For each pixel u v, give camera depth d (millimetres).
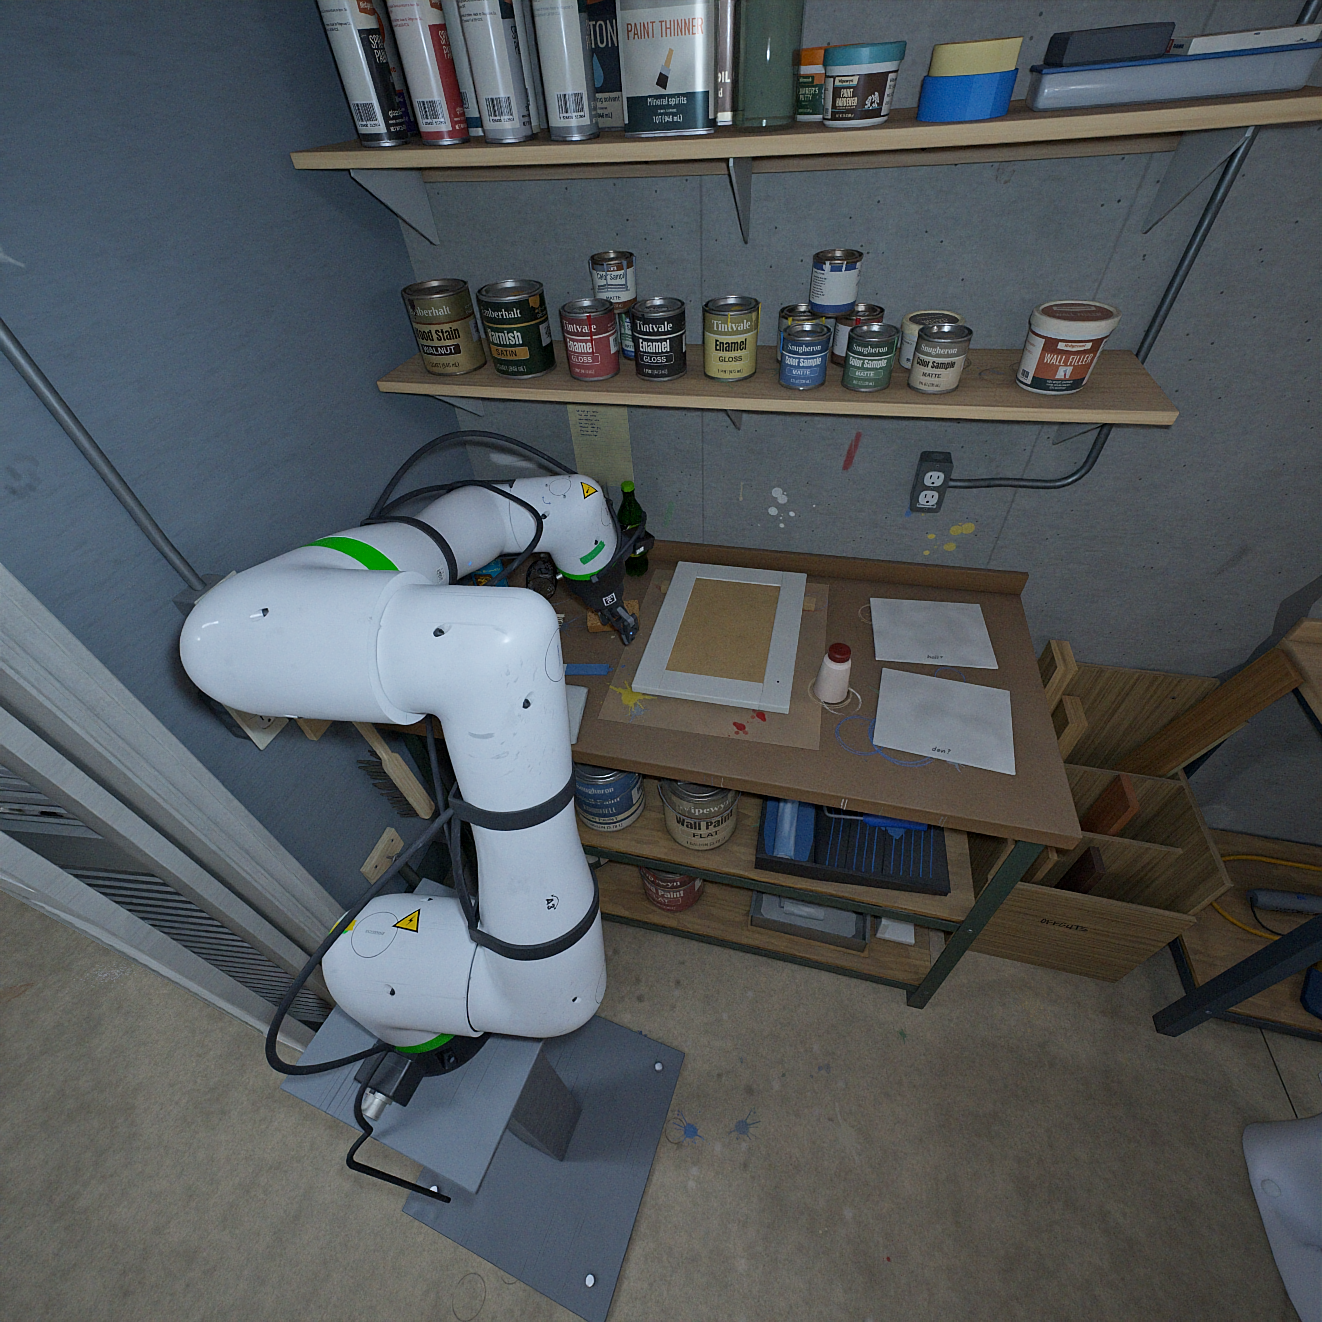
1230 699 1309
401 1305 1261
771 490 1303
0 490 631
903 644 1224
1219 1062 1474
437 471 1318
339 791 1155
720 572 1372
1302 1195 1269
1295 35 648
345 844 1191
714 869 1343
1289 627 1247
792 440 1219
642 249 1054
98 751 749
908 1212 1313
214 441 834
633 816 1414
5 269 616
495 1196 1354
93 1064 1599
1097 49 679
